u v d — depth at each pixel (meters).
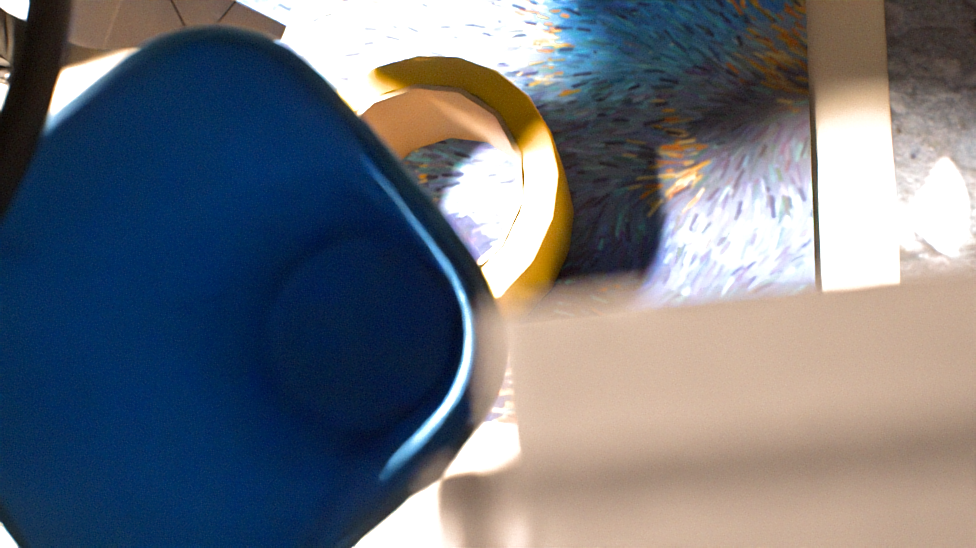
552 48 0.327
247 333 0.177
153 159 0.112
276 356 0.187
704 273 0.294
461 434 0.088
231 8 0.230
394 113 0.297
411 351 0.186
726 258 0.293
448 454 0.088
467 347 0.129
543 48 0.328
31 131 0.080
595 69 0.321
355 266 0.188
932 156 0.286
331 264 0.188
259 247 0.163
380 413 0.185
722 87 0.307
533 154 0.268
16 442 0.099
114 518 0.104
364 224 0.174
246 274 0.168
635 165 0.308
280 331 0.188
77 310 0.121
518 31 0.332
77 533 0.096
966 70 0.290
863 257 0.286
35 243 0.108
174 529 0.112
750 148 0.299
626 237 0.303
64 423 0.109
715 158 0.302
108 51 0.385
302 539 0.110
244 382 0.168
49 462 0.101
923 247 0.281
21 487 0.094
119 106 0.097
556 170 0.264
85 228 0.114
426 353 0.186
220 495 0.127
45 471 0.100
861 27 0.303
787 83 0.301
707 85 0.308
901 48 0.297
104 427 0.116
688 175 0.303
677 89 0.311
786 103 0.300
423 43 0.341
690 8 0.317
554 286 0.306
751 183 0.297
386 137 0.310
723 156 0.301
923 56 0.295
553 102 0.322
